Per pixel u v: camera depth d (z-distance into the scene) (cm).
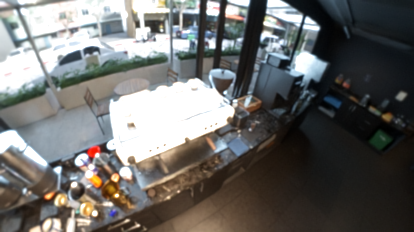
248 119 157.3
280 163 217.3
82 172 86.6
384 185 164.3
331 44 298.7
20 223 44.9
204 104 90.5
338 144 258.1
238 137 133.9
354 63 263.7
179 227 136.3
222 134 132.9
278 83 146.5
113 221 65.6
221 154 116.8
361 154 232.8
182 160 95.9
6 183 45.0
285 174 200.0
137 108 75.6
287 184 185.8
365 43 222.8
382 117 211.8
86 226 58.8
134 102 79.0
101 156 88.5
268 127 148.8
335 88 308.5
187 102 85.7
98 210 68.5
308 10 156.1
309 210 150.4
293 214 148.6
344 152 238.2
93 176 74.8
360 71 256.7
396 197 141.2
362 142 265.7
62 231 51.9
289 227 135.4
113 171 90.0
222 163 109.7
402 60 166.8
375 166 202.9
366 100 248.6
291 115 170.8
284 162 219.0
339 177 189.5
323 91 369.5
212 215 150.9
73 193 64.1
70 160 83.5
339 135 284.6
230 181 190.0
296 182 187.8
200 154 101.3
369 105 257.4
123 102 76.0
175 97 84.9
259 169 207.6
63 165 84.7
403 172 182.6
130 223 87.8
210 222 143.8
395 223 109.3
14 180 41.9
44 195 57.8
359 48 239.5
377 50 205.1
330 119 337.7
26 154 48.4
